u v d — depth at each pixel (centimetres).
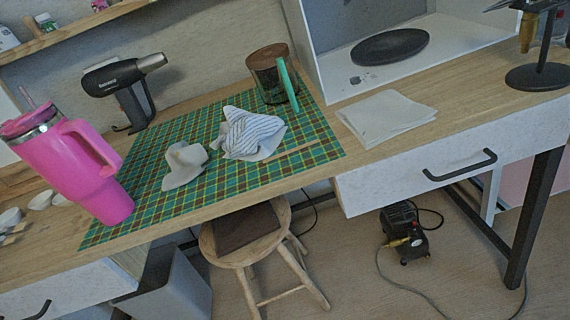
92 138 45.7
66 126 44.0
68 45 86.1
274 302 112.9
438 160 51.3
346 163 48.5
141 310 99.9
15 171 76.5
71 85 92.6
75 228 59.4
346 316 100.5
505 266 96.3
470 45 62.9
